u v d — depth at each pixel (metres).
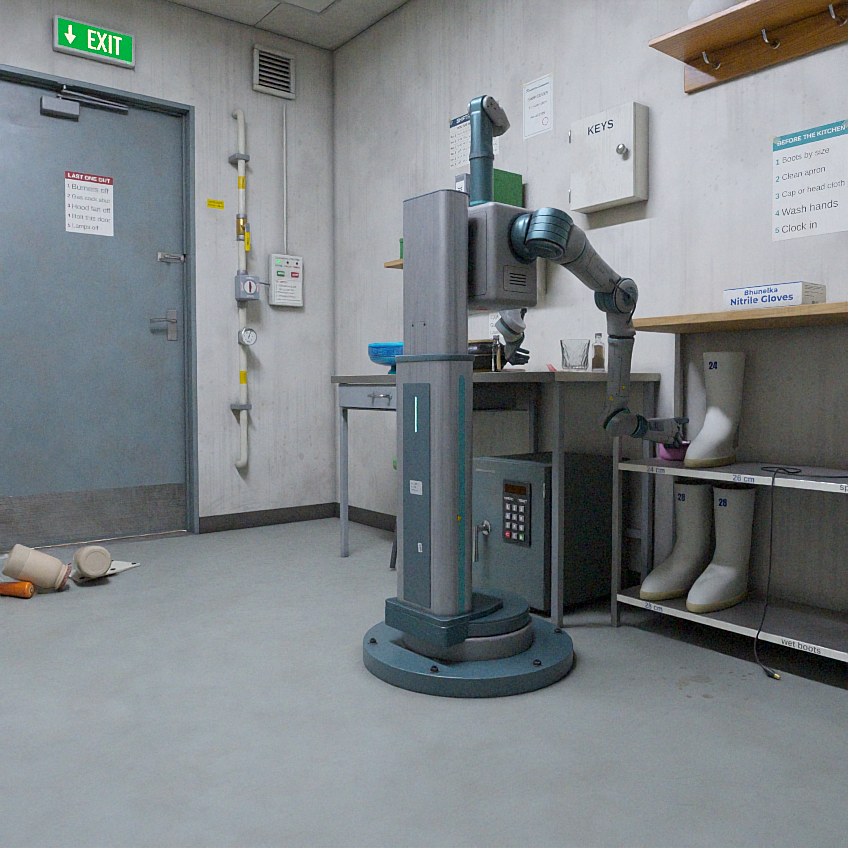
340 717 1.583
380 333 3.638
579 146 2.538
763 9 1.948
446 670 1.724
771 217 2.105
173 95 3.406
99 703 1.646
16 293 3.110
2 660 1.899
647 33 2.406
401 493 1.868
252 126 3.649
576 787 1.301
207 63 3.499
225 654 1.955
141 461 3.453
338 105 3.883
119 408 3.384
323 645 2.026
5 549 3.115
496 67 2.958
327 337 3.949
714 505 2.125
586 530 2.362
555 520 2.154
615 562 2.162
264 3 3.405
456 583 1.778
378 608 2.364
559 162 2.717
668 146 2.359
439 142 3.248
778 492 2.112
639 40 2.430
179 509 3.569
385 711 1.613
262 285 3.711
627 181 2.388
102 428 3.342
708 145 2.251
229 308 3.609
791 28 2.022
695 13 2.076
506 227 1.809
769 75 2.094
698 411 2.305
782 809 1.223
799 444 2.062
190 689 1.727
